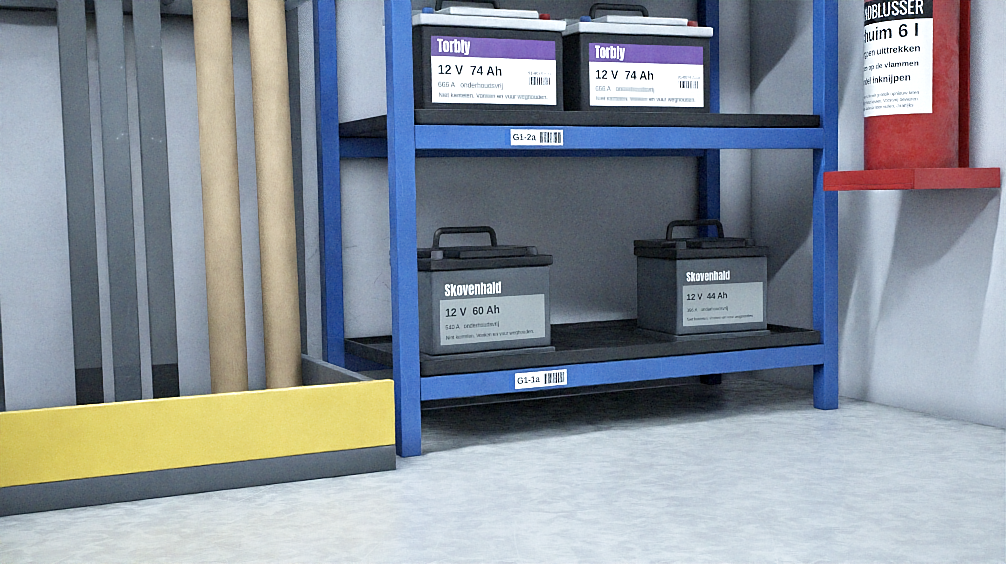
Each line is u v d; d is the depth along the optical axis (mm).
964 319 2293
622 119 2205
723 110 2801
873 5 2212
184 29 2284
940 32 2169
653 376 2256
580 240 2660
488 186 2561
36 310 2199
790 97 2706
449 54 2125
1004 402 2219
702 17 2735
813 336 2411
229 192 2161
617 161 2690
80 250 2103
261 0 2193
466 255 2162
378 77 2448
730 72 2804
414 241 2045
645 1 2700
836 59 2399
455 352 2167
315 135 2399
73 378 2231
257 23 2195
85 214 2107
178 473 1819
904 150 2185
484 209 2560
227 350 2155
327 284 2383
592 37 2249
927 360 2380
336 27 2407
